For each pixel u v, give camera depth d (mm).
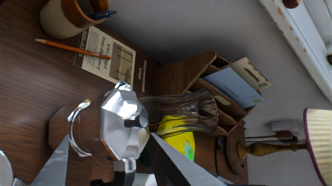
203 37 639
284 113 997
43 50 461
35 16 468
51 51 473
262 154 825
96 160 482
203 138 778
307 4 778
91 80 523
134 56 641
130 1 555
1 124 379
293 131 1054
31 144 403
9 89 400
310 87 803
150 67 679
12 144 383
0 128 376
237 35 620
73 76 494
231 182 774
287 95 864
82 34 536
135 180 474
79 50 509
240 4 533
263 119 1071
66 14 428
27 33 447
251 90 680
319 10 794
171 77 639
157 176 139
